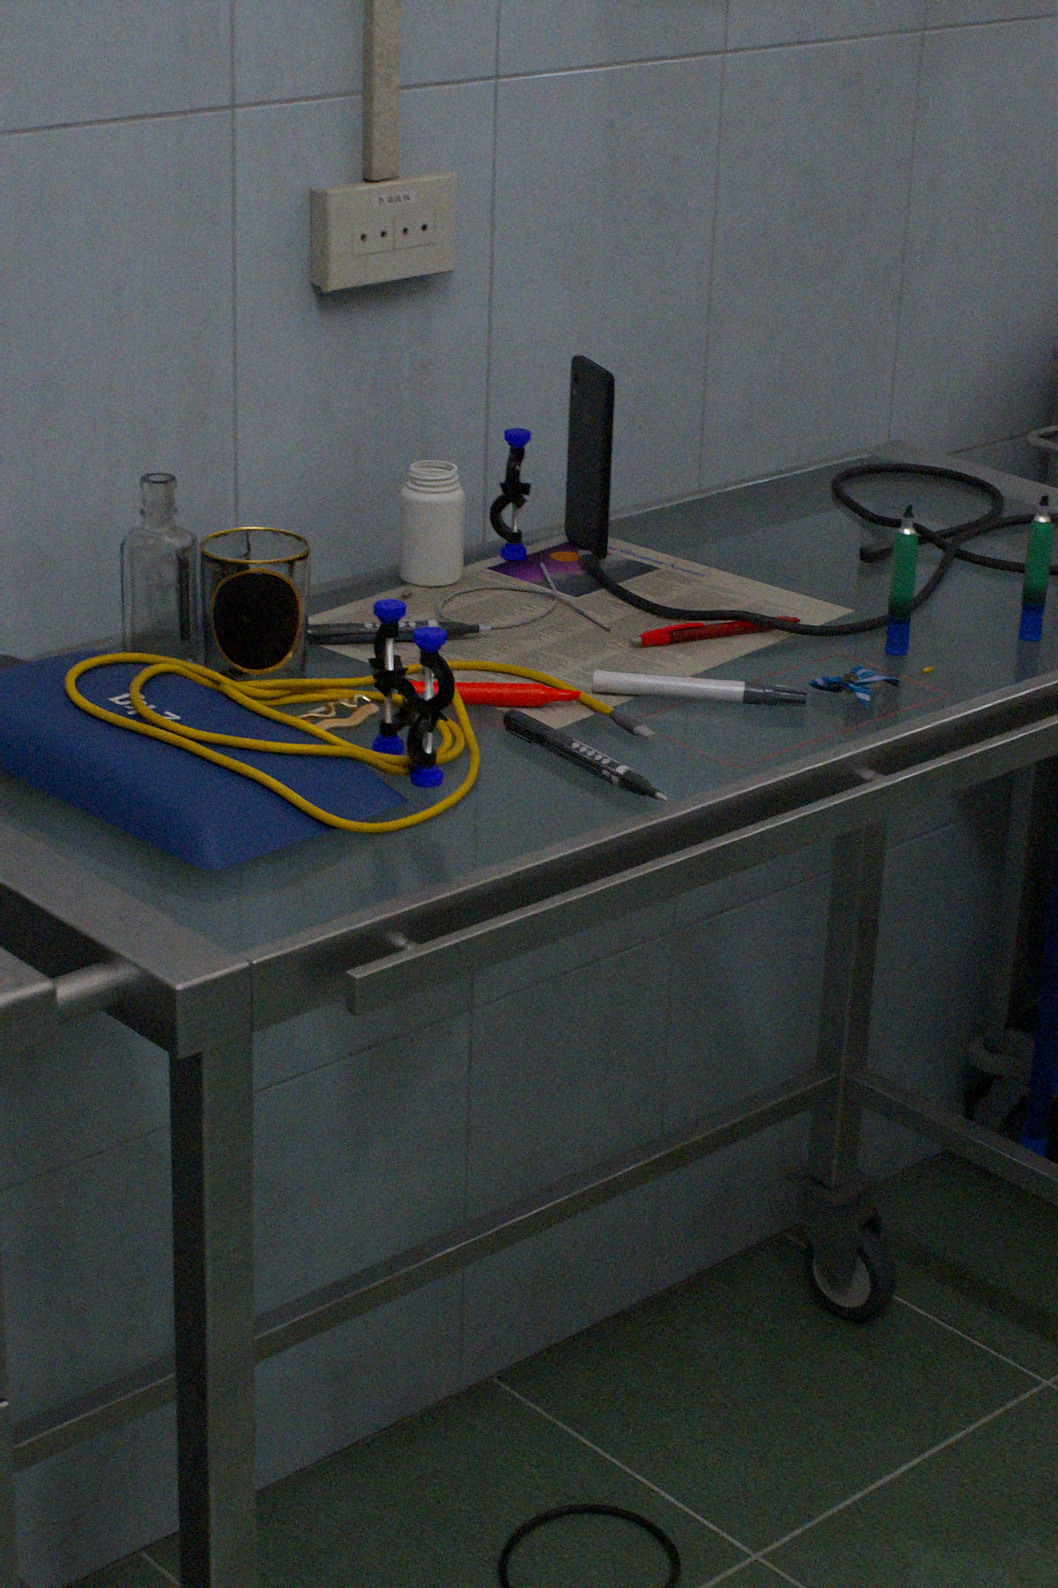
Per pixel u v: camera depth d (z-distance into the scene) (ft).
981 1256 9.468
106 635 6.823
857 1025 8.743
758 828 5.759
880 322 8.410
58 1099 7.187
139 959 5.021
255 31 6.560
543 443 7.618
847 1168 8.955
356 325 7.046
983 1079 9.980
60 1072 7.163
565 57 7.234
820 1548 8.027
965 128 8.393
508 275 7.339
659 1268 9.158
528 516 7.667
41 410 6.491
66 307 6.448
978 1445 8.499
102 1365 7.591
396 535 7.362
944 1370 8.853
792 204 7.987
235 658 6.115
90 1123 7.286
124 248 6.505
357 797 5.570
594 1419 8.558
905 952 9.536
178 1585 7.792
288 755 5.593
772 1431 8.531
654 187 7.597
